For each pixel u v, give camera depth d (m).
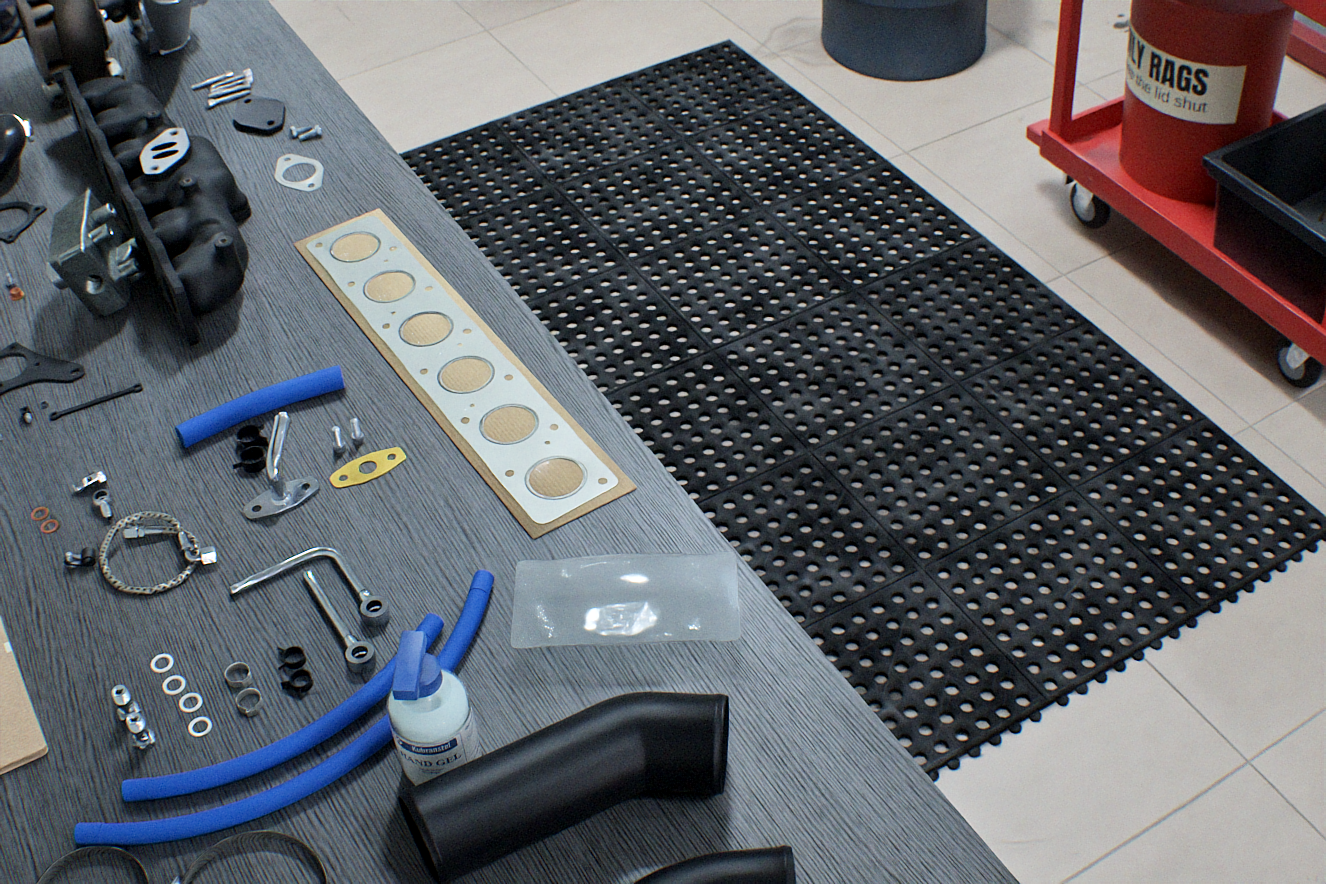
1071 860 2.021
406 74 3.669
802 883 1.162
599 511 1.471
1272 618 2.291
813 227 3.085
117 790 1.267
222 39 2.217
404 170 1.922
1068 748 2.156
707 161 3.280
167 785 1.249
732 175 3.241
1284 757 2.103
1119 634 2.285
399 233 1.818
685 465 2.621
